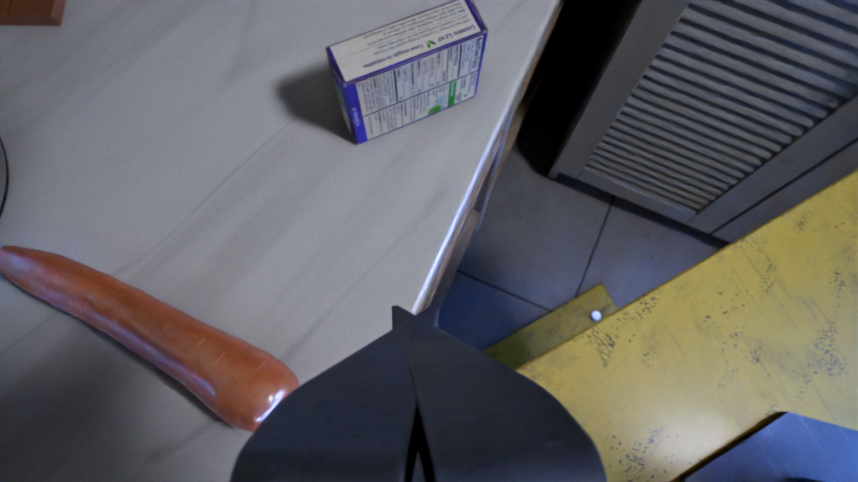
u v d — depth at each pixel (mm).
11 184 385
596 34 1416
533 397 86
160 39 415
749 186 991
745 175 977
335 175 391
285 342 362
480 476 69
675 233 1290
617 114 964
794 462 400
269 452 71
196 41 415
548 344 1210
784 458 401
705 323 433
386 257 377
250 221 382
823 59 704
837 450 403
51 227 378
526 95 1225
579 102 1286
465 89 390
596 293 1239
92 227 379
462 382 93
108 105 401
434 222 384
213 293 369
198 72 409
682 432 413
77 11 420
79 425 347
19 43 413
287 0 425
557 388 419
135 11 421
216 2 424
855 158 823
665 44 792
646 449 409
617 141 1045
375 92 346
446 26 339
